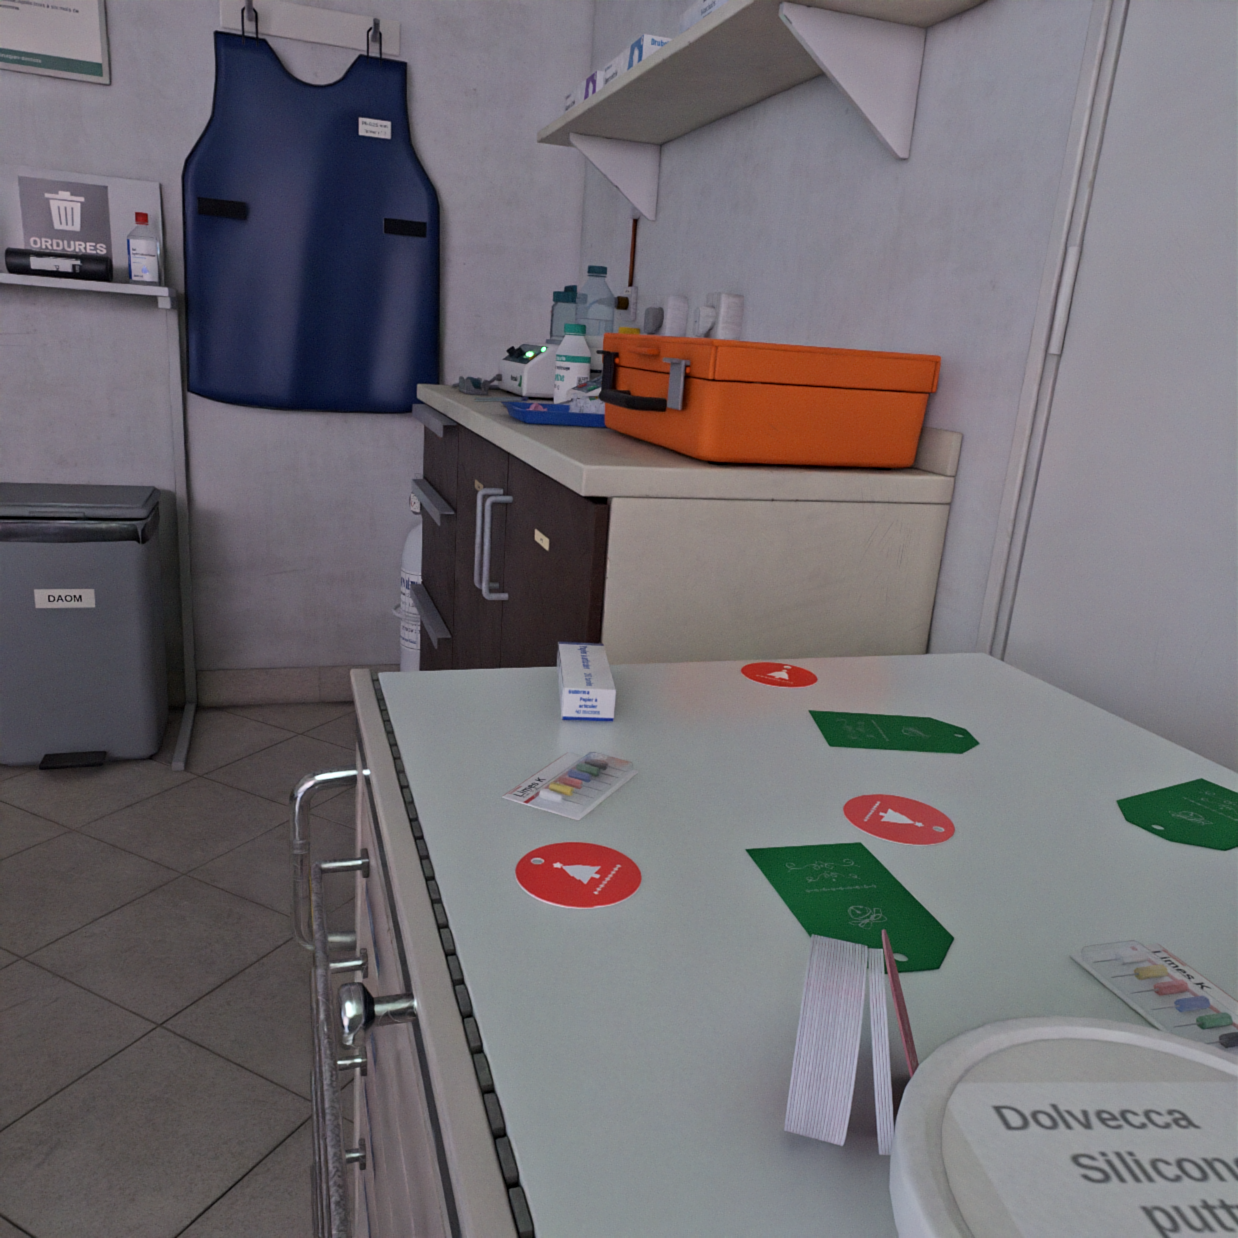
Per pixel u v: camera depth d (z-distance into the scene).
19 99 2.135
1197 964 0.371
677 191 1.948
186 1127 1.268
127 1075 1.346
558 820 0.442
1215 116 0.842
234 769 2.256
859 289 1.350
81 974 1.539
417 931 0.355
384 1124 0.501
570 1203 0.249
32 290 2.236
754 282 1.643
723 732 0.557
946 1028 0.324
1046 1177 0.180
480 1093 0.283
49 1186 1.173
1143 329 0.912
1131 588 0.930
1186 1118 0.197
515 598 1.395
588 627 1.073
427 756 0.498
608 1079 0.291
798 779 0.503
